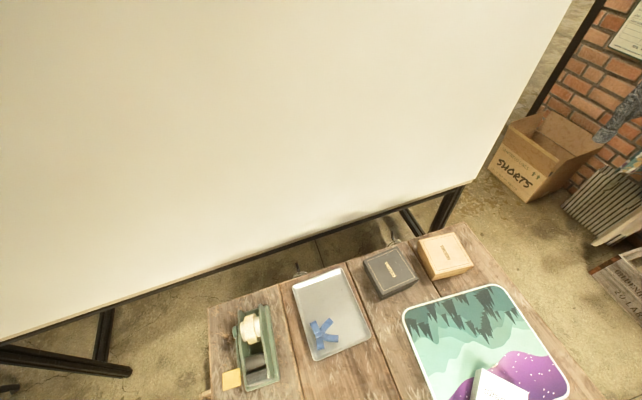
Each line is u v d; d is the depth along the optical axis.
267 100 0.497
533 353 0.508
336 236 1.769
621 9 1.342
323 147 0.629
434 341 0.531
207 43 0.399
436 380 0.492
